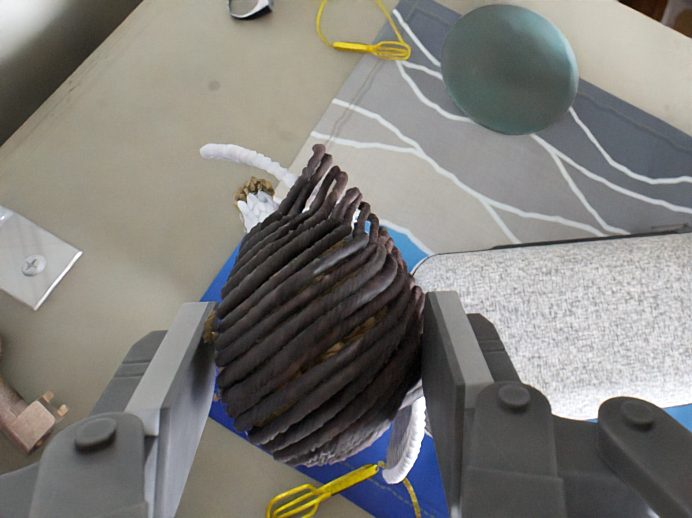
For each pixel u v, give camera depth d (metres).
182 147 0.274
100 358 0.230
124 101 0.280
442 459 0.106
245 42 0.306
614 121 0.322
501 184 0.293
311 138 0.287
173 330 0.111
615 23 0.356
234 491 0.218
